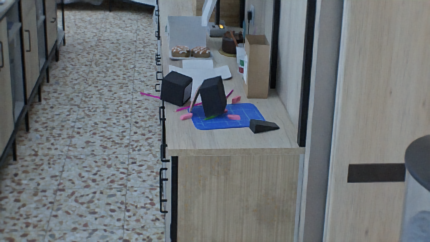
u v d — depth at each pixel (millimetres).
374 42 2009
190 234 2265
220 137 2264
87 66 6001
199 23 3381
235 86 2756
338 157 2114
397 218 2215
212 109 2394
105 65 6053
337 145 2101
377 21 1989
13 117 4078
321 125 2136
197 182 2207
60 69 5886
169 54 3079
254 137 2279
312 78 2128
